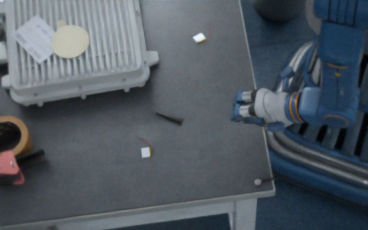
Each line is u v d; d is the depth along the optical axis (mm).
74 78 1628
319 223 2415
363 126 2143
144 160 1625
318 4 1107
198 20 1774
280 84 2441
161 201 1581
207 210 1740
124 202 1585
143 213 1603
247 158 1612
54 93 1653
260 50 2712
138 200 1585
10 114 1695
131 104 1687
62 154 1643
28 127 1677
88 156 1637
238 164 1607
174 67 1722
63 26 1668
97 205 1586
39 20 1681
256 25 2760
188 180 1598
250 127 1644
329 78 1247
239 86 1690
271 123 1466
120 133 1657
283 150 2338
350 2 1086
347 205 2436
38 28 1671
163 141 1642
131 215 1709
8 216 1587
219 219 2443
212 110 1668
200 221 2444
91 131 1663
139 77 1657
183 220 2449
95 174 1618
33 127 1677
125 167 1620
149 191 1593
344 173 2291
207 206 1716
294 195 2462
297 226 2416
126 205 1582
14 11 1699
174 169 1611
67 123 1676
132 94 1698
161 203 1579
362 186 2291
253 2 2767
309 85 2063
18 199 1603
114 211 1581
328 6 1103
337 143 2265
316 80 2035
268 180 1583
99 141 1651
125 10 1680
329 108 1348
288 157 2338
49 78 1621
